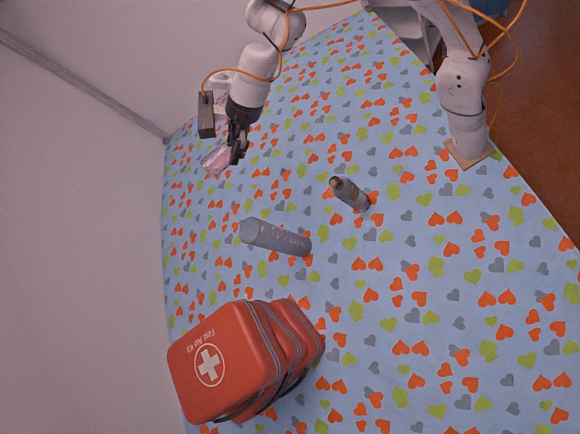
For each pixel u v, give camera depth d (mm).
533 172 1491
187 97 1022
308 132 895
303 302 634
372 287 629
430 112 840
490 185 701
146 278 664
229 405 335
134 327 537
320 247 699
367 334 577
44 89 532
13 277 321
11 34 442
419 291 608
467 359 519
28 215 397
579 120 1588
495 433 430
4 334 266
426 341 552
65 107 593
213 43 930
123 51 715
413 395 496
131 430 374
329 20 1165
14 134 417
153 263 721
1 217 339
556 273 571
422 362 530
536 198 663
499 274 596
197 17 815
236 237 755
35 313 332
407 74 935
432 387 500
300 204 771
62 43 557
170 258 761
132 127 884
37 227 408
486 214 668
